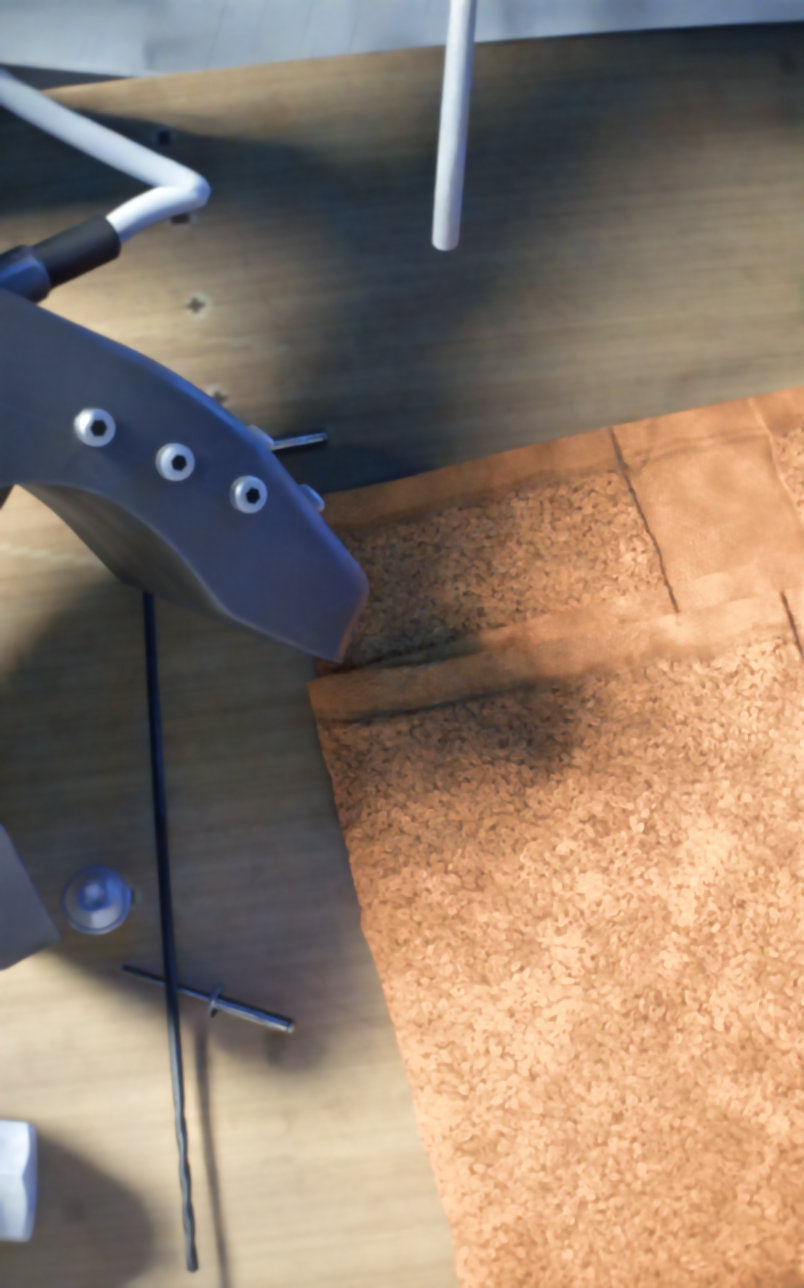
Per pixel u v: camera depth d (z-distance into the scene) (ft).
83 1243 1.200
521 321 1.466
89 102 1.536
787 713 1.304
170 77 1.550
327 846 1.308
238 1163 1.225
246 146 1.522
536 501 1.383
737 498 1.389
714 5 1.957
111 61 1.907
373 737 1.282
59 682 1.346
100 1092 1.239
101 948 1.276
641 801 1.278
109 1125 1.231
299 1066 1.250
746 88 1.560
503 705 1.300
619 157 1.528
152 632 1.352
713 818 1.274
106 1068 1.245
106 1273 1.194
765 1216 1.175
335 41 1.922
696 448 1.403
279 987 1.270
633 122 1.542
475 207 1.505
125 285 1.469
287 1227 1.210
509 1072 1.207
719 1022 1.223
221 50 1.915
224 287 1.471
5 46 1.913
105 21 1.927
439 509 1.379
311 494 1.137
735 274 1.489
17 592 1.371
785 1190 1.182
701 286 1.483
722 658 1.318
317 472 1.413
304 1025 1.261
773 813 1.277
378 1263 1.202
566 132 1.536
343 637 1.139
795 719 1.302
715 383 1.451
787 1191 1.181
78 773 1.322
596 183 1.517
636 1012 1.224
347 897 1.295
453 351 1.454
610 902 1.251
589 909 1.249
